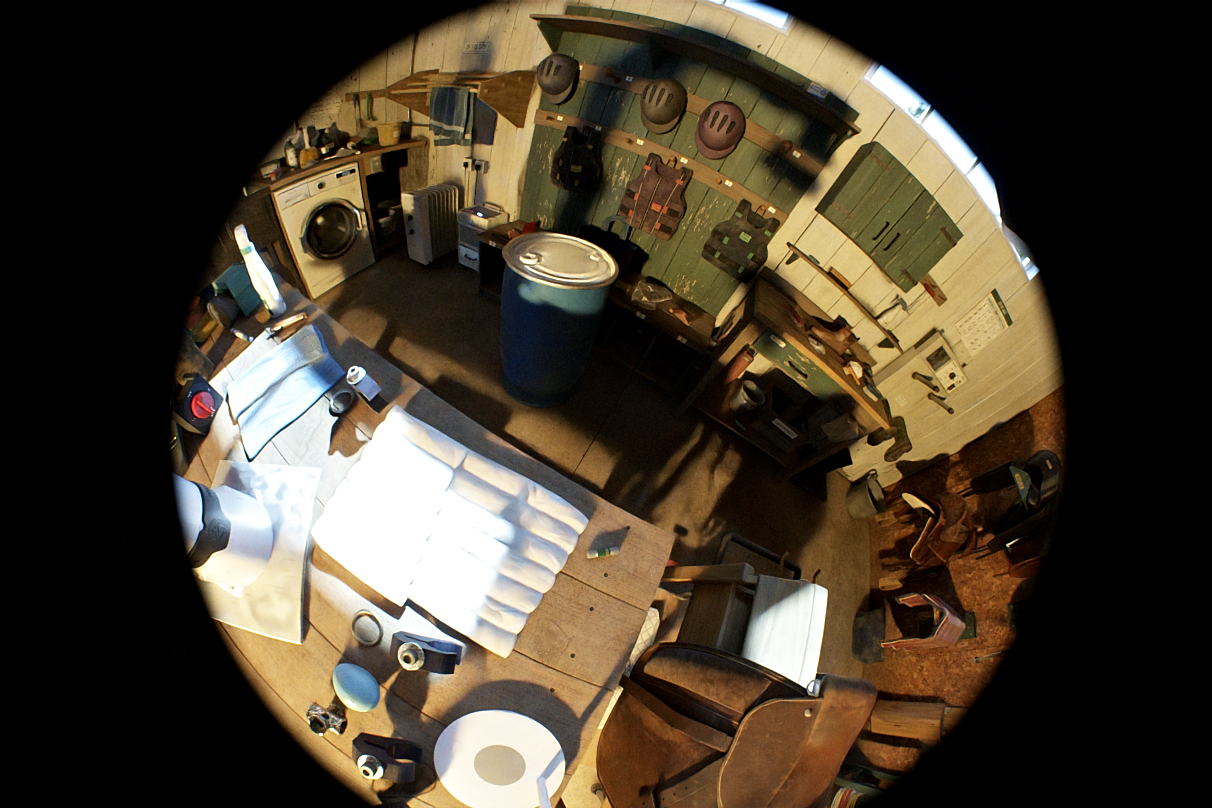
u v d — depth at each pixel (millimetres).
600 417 1558
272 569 213
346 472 347
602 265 1014
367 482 336
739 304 1497
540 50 676
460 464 424
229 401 262
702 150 915
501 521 403
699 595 588
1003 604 559
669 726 311
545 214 1508
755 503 1621
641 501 1386
